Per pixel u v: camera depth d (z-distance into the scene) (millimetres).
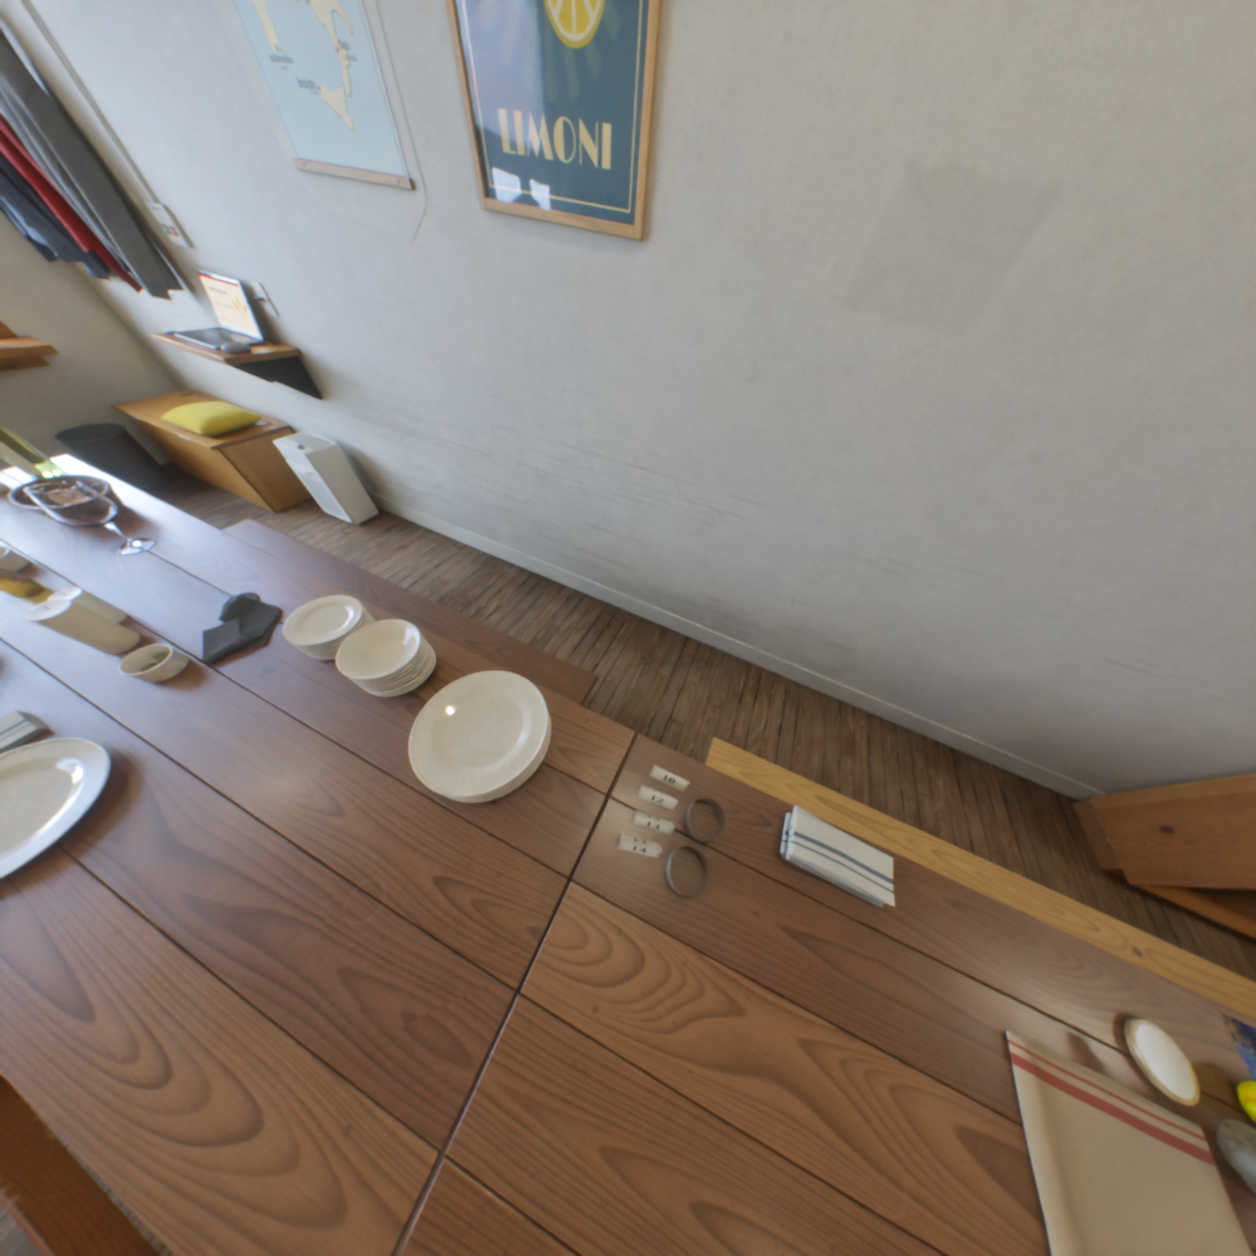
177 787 572
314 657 748
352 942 487
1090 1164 441
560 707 775
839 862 595
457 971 484
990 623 1181
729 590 1581
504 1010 467
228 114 969
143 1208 337
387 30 732
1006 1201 417
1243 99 457
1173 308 600
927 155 592
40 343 1675
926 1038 506
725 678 1801
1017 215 598
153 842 522
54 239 1482
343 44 772
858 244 699
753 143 658
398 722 700
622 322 975
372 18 726
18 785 532
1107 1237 404
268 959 463
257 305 1458
